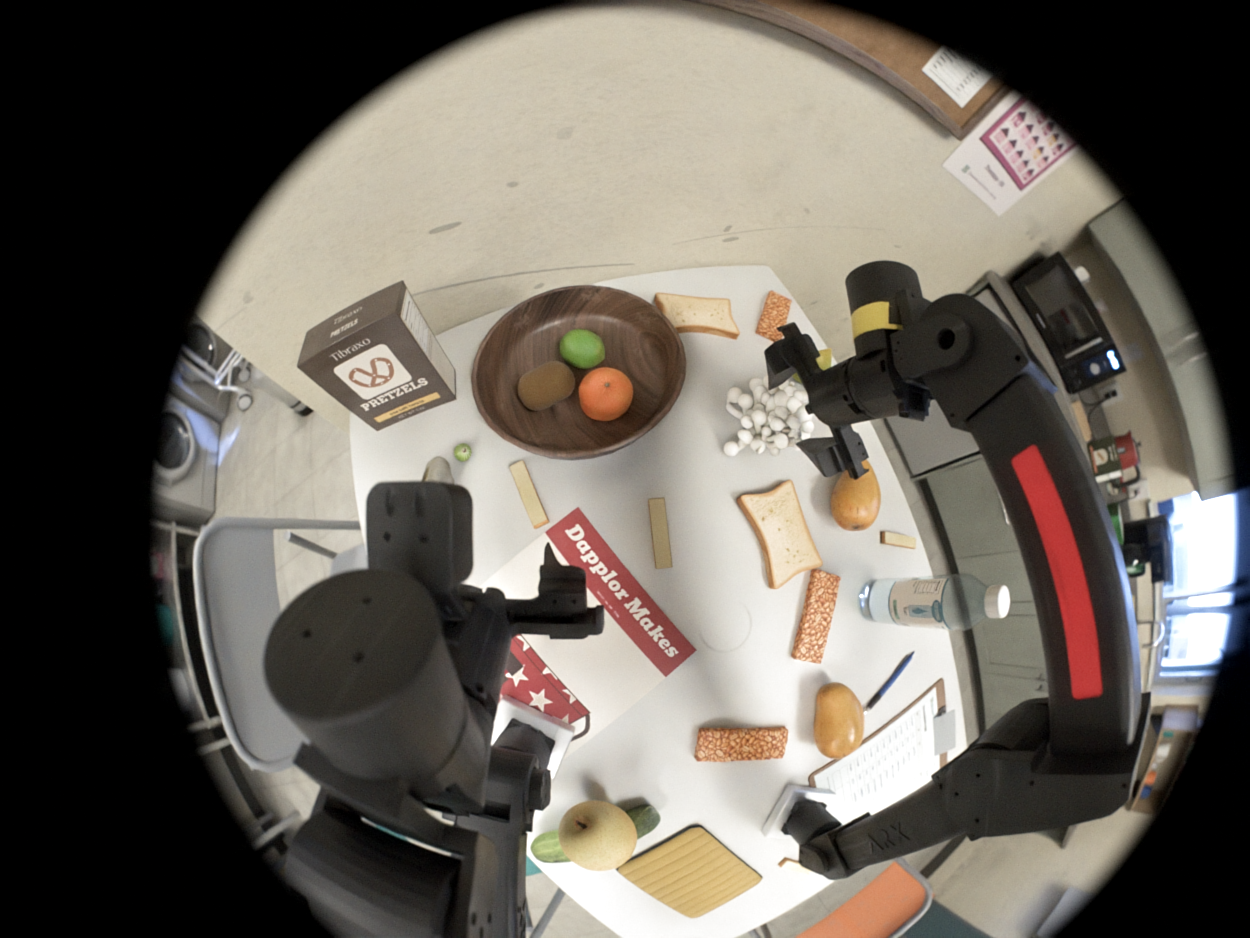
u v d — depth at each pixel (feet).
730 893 1.005
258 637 0.705
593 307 1.164
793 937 3.019
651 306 1.122
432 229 0.629
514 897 0.361
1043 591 0.317
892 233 1.504
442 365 0.955
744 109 0.575
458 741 0.255
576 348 1.092
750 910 1.013
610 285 1.356
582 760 1.021
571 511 1.164
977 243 1.602
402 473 1.003
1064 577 0.284
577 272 1.241
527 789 0.567
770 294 1.535
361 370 0.665
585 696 1.060
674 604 1.206
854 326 0.659
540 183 0.694
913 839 0.463
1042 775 0.219
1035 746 0.296
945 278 2.234
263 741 0.475
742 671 1.228
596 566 1.145
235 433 1.899
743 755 1.126
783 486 1.339
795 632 1.308
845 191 1.100
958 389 0.434
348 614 0.199
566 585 0.614
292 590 2.267
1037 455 0.320
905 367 0.521
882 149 0.767
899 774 1.330
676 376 1.131
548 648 1.057
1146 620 1.813
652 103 0.497
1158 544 1.305
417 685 0.191
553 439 1.118
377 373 0.724
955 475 4.007
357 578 0.238
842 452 1.030
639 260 1.329
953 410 0.454
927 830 0.436
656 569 1.209
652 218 1.084
